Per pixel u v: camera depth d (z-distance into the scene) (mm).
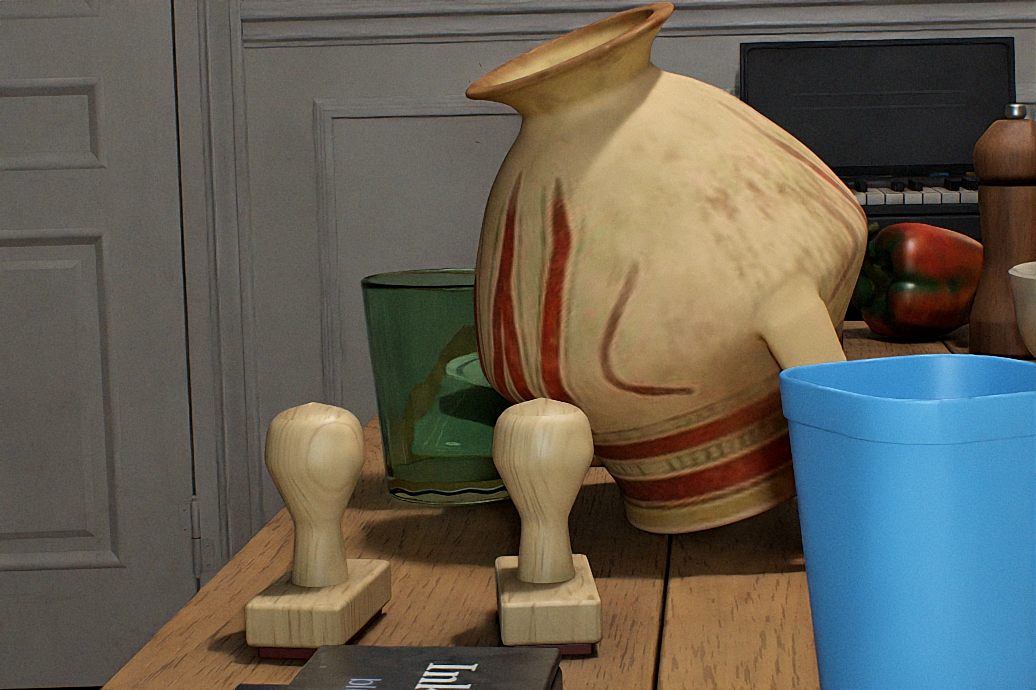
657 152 703
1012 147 1175
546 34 2935
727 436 724
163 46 2998
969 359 505
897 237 1272
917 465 443
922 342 1279
